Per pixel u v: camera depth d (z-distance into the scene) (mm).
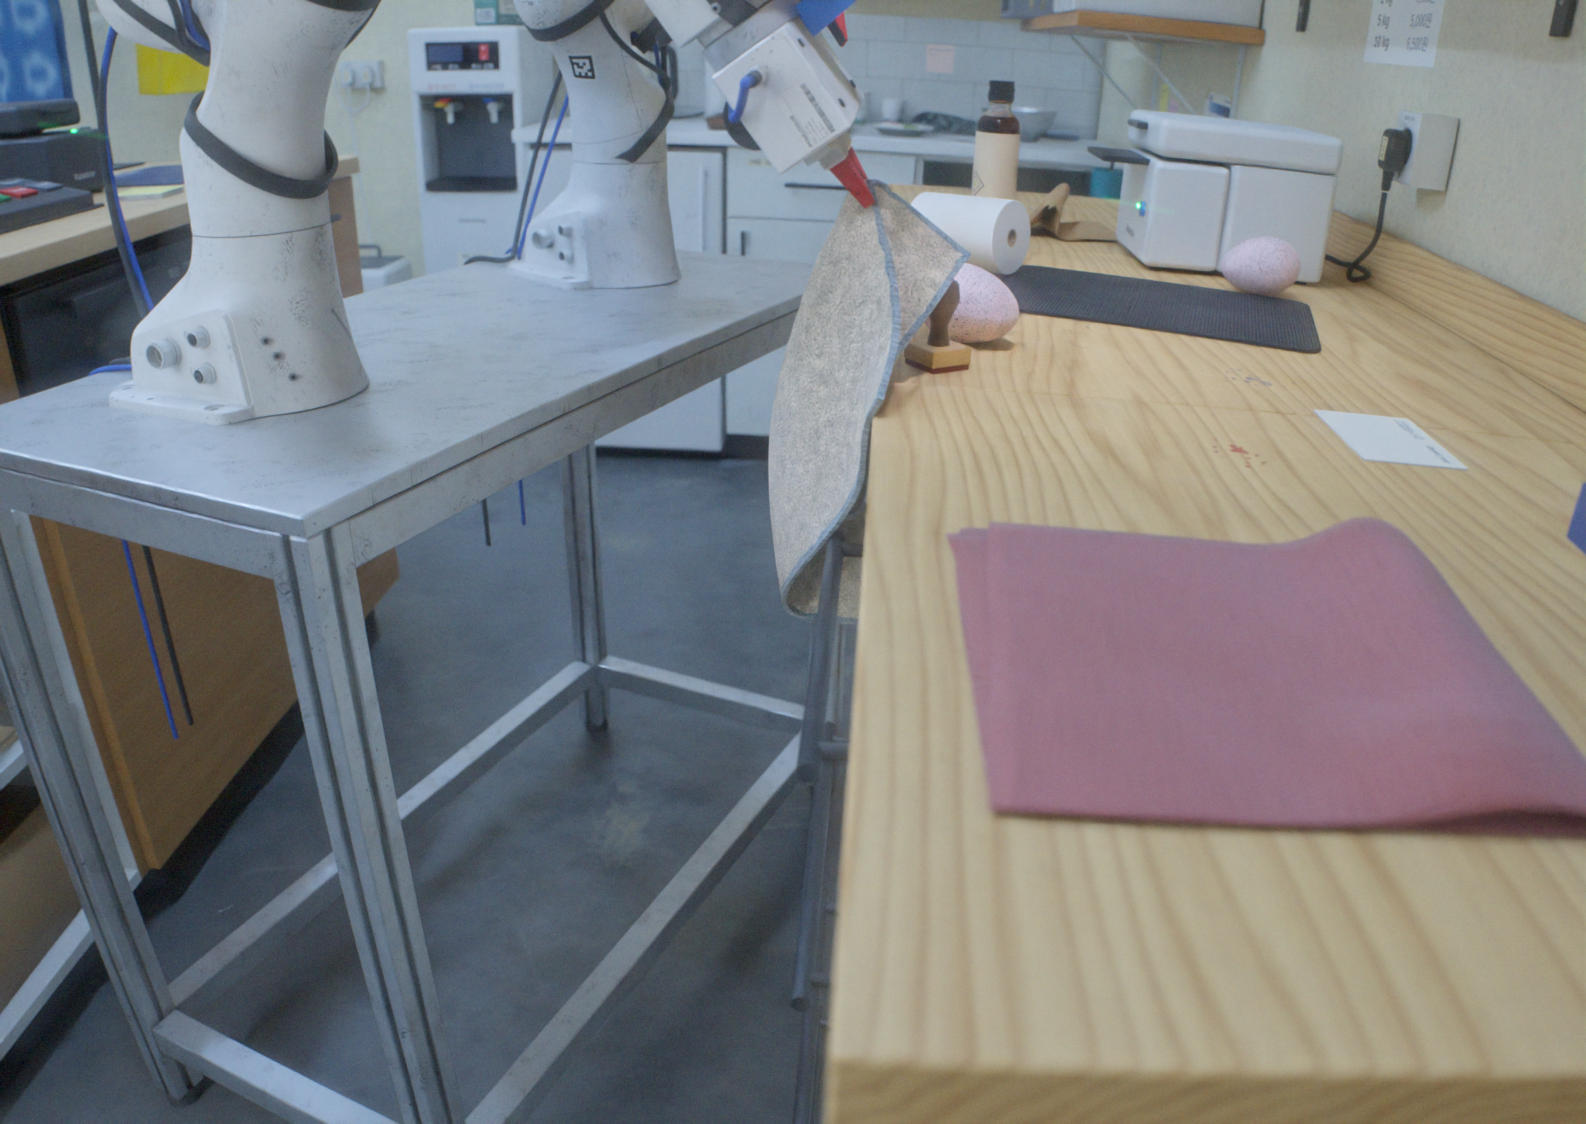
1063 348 876
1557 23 871
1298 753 385
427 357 1045
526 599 2416
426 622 2312
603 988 1287
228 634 1648
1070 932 312
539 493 2936
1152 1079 271
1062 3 1785
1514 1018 285
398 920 907
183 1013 1226
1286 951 307
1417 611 452
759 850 1734
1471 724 378
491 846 1710
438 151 3004
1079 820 356
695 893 1444
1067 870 335
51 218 1297
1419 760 368
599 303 1252
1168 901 324
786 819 1803
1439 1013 287
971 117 3127
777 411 834
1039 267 1162
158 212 1351
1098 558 516
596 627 1892
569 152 2753
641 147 1265
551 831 1749
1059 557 515
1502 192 993
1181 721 400
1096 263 1226
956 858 338
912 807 359
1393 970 301
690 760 1931
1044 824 354
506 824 1758
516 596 2427
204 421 871
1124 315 981
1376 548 500
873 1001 288
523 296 1279
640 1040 1401
